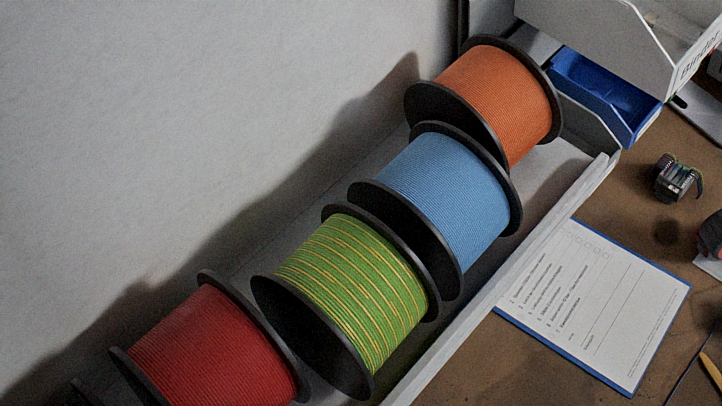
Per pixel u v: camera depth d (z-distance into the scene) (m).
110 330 0.863
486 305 0.931
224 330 0.767
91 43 0.679
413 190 0.870
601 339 1.366
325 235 0.847
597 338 1.367
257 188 0.954
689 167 1.571
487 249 0.985
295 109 0.942
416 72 1.121
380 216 0.904
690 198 1.558
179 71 0.772
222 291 0.801
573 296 1.419
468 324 0.911
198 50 0.779
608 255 1.472
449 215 0.864
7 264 0.716
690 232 1.509
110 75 0.710
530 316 1.394
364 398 0.822
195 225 0.895
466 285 0.953
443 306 0.935
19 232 0.710
